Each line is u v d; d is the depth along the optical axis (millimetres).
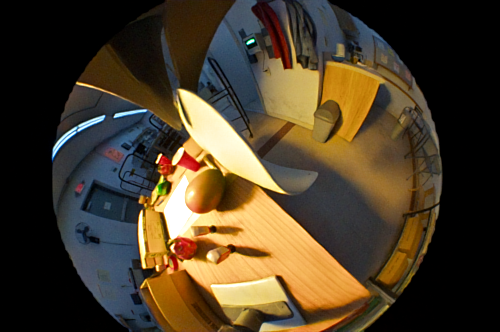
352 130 629
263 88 1036
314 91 593
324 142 919
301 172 102
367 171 564
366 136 641
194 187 196
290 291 101
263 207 214
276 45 309
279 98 1028
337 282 66
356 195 576
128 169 1679
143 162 2245
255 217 211
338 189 697
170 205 382
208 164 336
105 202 668
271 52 428
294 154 1053
